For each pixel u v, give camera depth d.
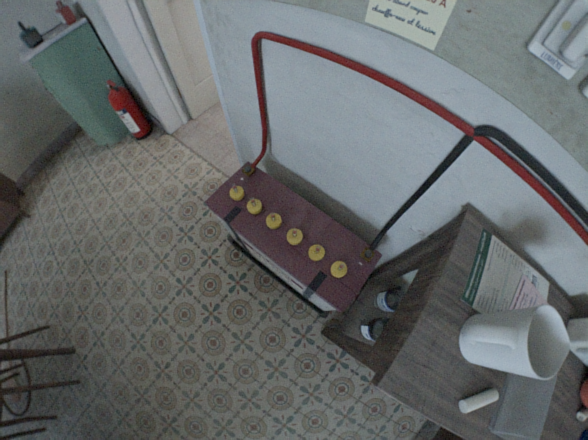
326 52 0.295
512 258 0.308
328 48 0.303
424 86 0.261
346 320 0.787
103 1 0.514
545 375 0.140
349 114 0.396
